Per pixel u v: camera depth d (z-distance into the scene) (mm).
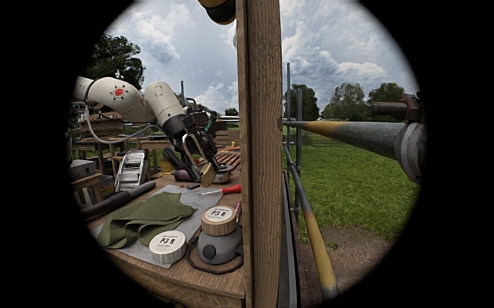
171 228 436
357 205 6132
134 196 628
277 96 217
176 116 384
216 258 319
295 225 1347
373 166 11275
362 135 229
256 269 262
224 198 640
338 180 9003
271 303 269
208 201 610
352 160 13358
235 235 362
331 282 358
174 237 363
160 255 307
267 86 218
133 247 351
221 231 336
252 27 211
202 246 335
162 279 312
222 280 282
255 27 210
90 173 1432
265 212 244
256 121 227
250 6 207
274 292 263
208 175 385
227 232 341
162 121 384
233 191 680
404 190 6866
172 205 514
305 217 701
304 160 14059
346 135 287
